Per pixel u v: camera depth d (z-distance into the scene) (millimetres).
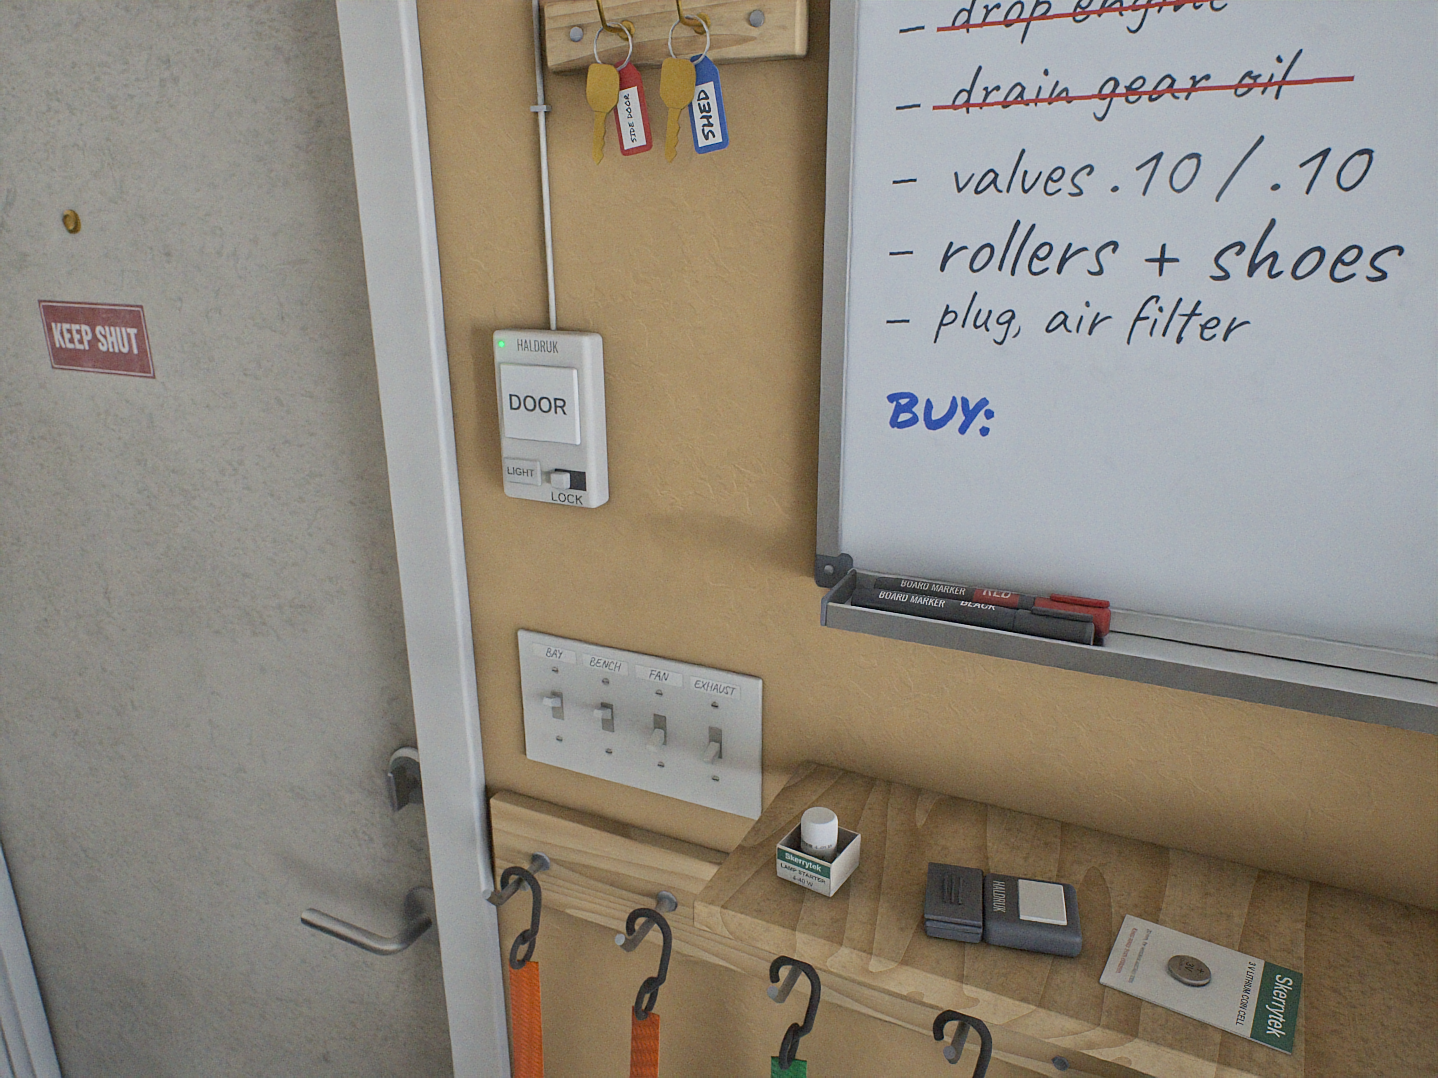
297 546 961
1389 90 461
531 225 690
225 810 1137
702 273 645
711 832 772
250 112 837
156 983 1317
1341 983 508
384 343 755
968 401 583
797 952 548
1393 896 569
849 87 560
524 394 700
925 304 579
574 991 890
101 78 900
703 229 636
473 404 755
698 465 686
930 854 610
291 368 899
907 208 568
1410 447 496
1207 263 512
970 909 539
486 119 682
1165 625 567
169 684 1116
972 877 565
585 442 694
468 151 695
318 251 847
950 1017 662
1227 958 523
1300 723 565
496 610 803
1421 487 499
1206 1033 477
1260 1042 471
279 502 955
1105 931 545
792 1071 741
